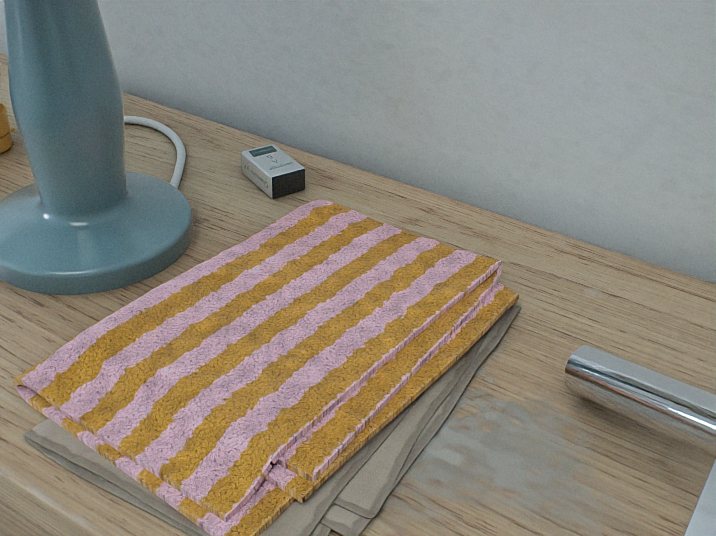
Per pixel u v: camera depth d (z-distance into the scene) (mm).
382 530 347
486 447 386
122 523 346
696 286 500
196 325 425
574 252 526
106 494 358
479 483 369
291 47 619
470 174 585
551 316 471
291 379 393
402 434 387
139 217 505
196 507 347
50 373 396
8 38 440
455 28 540
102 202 490
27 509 370
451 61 553
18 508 376
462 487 367
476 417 403
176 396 382
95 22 444
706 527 353
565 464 380
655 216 525
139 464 364
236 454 358
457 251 486
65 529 357
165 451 365
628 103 501
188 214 522
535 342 452
